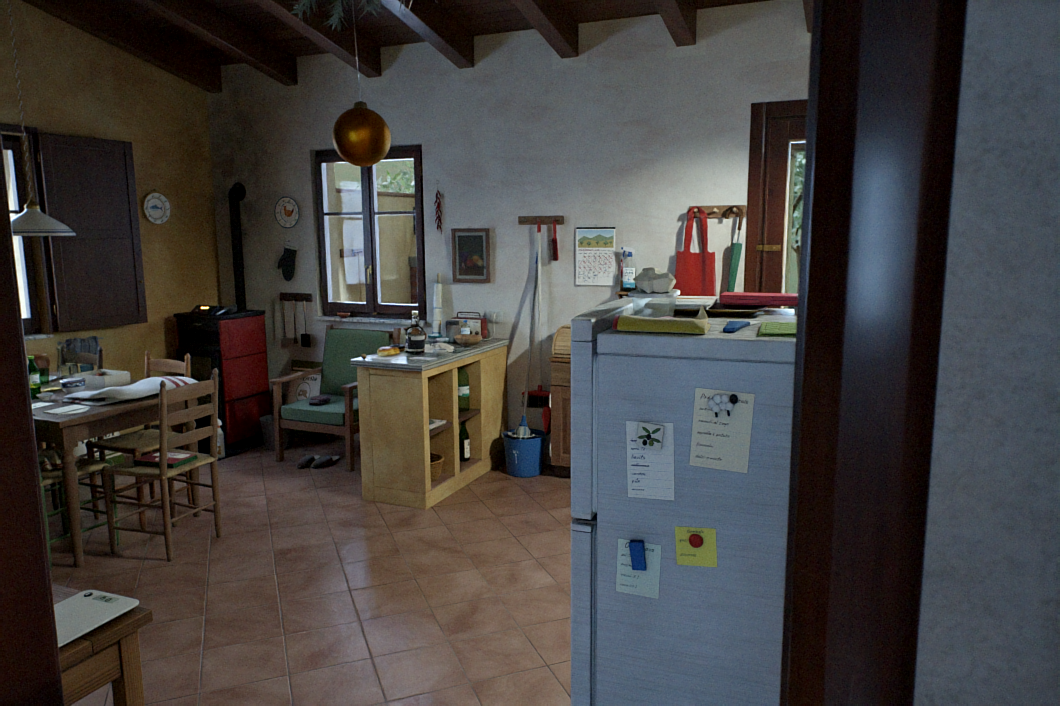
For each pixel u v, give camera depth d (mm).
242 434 5952
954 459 519
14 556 1086
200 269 6266
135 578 3704
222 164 6263
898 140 490
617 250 5043
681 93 4735
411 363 4451
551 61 5034
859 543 536
